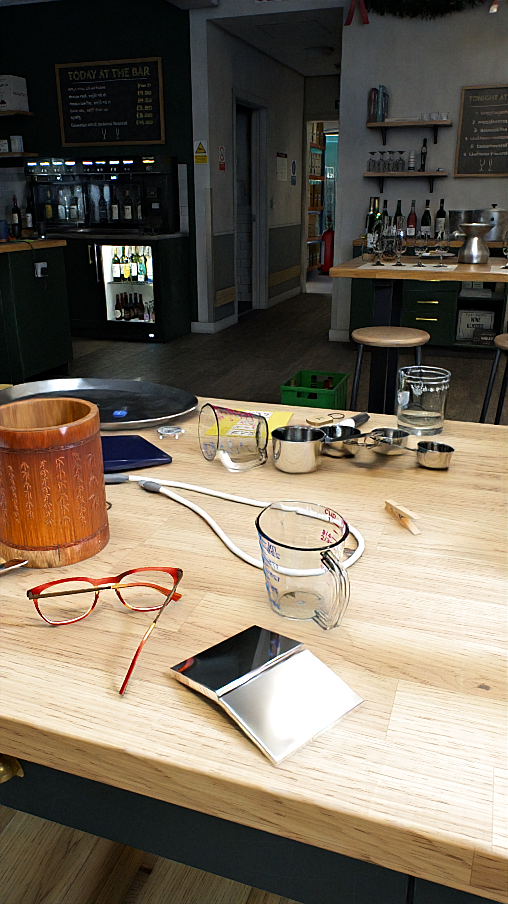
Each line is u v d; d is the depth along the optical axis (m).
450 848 0.419
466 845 0.416
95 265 6.146
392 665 0.571
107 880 1.007
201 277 6.510
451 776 0.462
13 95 6.320
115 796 0.589
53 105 6.447
